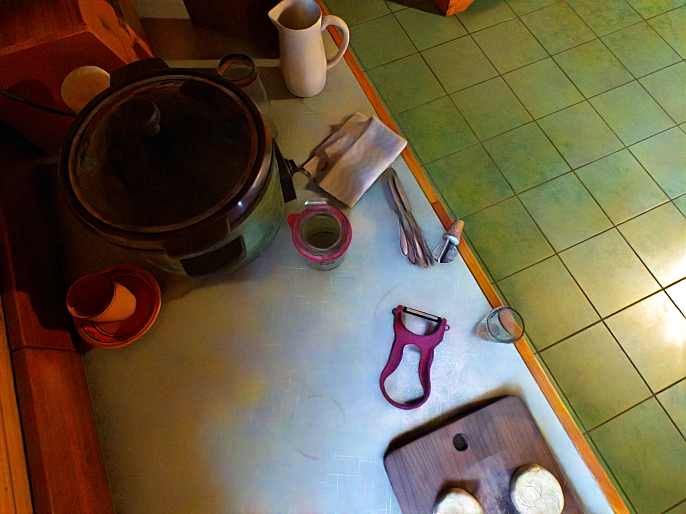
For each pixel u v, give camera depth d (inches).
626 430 52.24
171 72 18.38
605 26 77.92
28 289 18.98
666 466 50.81
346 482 18.96
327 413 20.03
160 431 19.67
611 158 67.16
